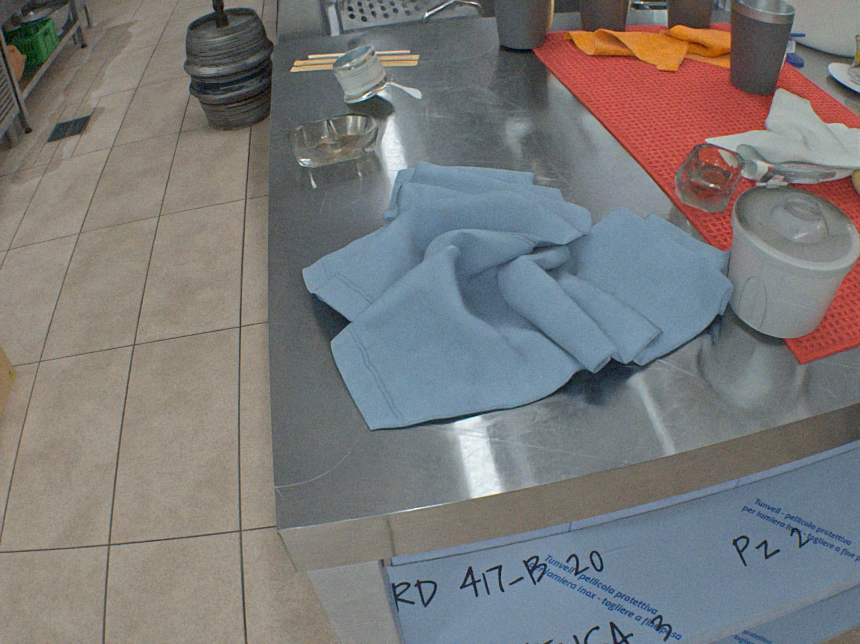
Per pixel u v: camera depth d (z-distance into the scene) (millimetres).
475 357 488
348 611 507
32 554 1360
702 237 586
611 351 455
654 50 873
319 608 1279
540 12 855
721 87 803
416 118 764
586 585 805
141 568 1344
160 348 1823
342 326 531
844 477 871
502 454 439
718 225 594
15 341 1880
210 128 2737
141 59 3476
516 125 741
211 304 1939
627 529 856
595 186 649
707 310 507
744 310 497
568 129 731
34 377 1767
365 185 670
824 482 870
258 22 2513
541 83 818
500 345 480
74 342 1861
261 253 2093
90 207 2382
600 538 851
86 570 1336
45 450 1579
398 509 414
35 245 2240
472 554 849
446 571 834
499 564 836
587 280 545
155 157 2605
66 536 1398
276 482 432
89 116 2997
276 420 469
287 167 705
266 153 2538
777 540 816
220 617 1265
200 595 1301
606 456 432
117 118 2929
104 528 1416
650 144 699
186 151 2612
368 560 447
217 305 1935
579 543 848
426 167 615
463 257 534
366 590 487
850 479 867
